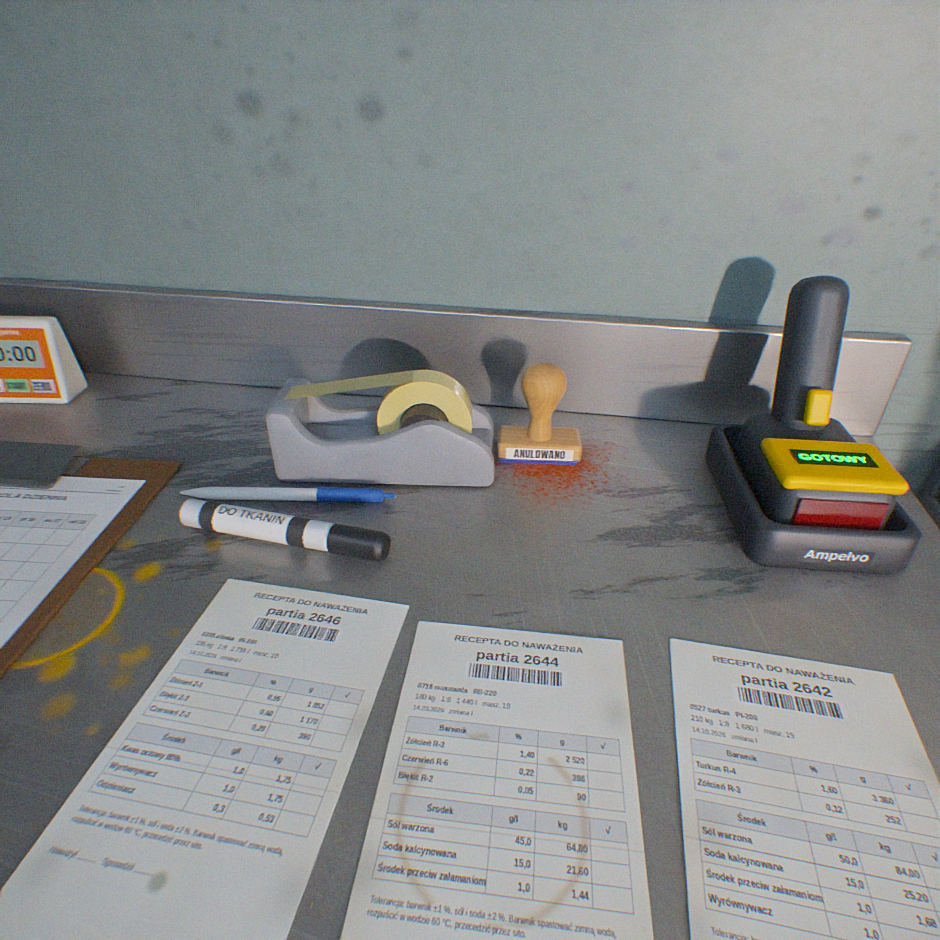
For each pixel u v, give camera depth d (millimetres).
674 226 457
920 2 372
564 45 409
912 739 281
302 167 475
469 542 391
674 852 241
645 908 224
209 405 536
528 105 431
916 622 340
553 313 500
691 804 255
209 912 222
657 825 249
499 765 268
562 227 469
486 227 478
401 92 438
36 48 458
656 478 452
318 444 424
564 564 375
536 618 339
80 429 500
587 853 239
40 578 355
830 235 445
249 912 222
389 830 246
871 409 491
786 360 408
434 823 248
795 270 461
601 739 279
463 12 408
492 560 377
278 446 423
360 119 451
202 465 459
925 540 397
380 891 228
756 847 242
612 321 486
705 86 410
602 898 227
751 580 365
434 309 504
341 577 364
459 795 257
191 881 230
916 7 373
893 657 320
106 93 468
